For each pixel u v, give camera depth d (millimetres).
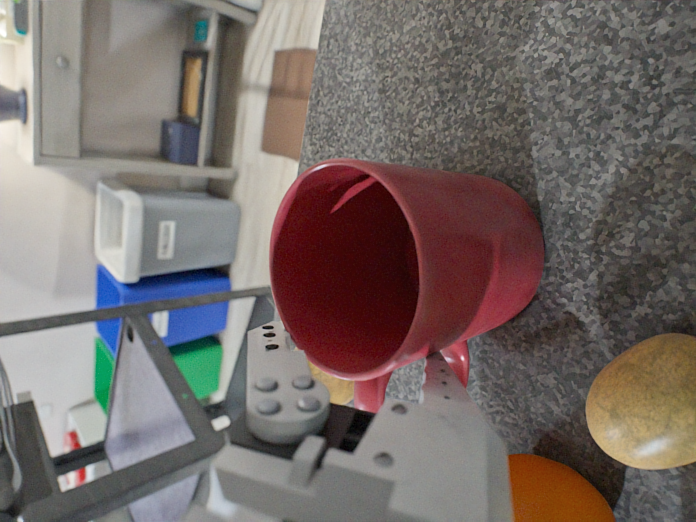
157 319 1905
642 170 170
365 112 268
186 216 1842
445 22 225
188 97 1910
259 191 1922
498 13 206
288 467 98
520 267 179
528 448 211
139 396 1269
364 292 220
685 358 135
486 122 214
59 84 1446
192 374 2153
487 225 162
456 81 224
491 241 161
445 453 99
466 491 88
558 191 193
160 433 1177
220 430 1037
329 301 202
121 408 1395
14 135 1633
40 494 833
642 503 178
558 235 194
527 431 211
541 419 205
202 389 2234
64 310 1972
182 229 1848
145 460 911
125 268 1712
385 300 226
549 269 198
